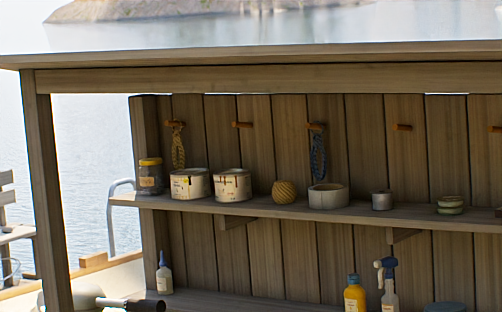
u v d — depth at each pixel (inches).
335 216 118.06
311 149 125.06
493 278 116.41
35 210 127.10
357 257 125.84
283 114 128.58
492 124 113.80
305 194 128.57
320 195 120.54
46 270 127.66
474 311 118.37
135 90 115.77
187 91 111.84
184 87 111.98
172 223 140.86
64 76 121.36
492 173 114.66
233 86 108.48
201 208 128.38
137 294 139.55
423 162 119.14
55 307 127.81
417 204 119.37
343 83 101.33
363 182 123.85
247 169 130.21
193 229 139.03
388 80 98.61
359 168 123.87
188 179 131.17
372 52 94.04
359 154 123.59
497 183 114.50
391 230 115.78
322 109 125.44
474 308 118.32
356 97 122.66
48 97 125.63
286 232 130.95
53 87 122.60
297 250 130.45
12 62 119.38
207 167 136.26
